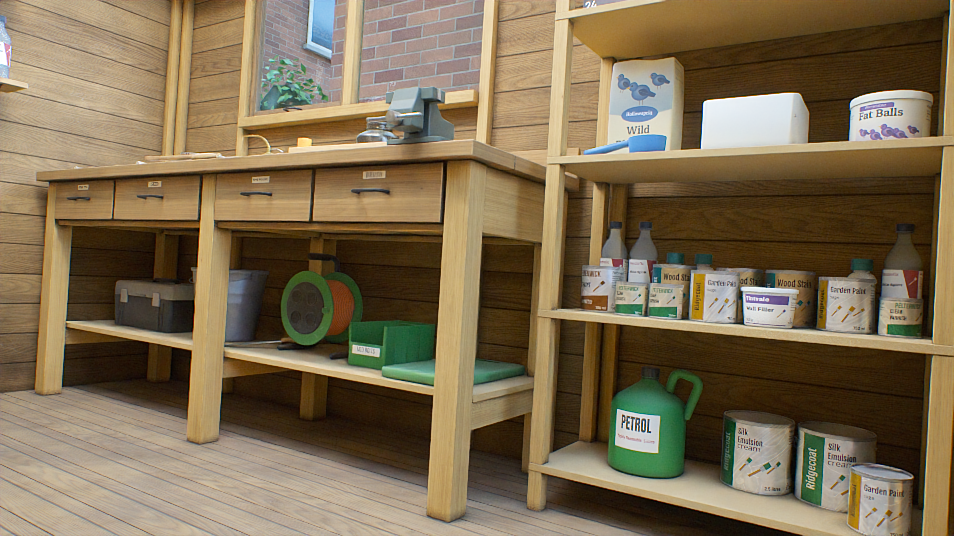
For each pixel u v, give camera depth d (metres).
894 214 1.550
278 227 1.877
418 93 1.522
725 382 1.740
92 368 2.851
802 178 1.618
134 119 2.957
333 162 1.700
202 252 2.042
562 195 1.637
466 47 3.482
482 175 1.553
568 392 1.983
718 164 1.502
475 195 1.531
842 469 1.391
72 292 2.768
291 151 1.929
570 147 2.013
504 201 1.671
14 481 1.603
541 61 2.080
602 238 1.868
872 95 1.356
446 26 3.560
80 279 2.793
